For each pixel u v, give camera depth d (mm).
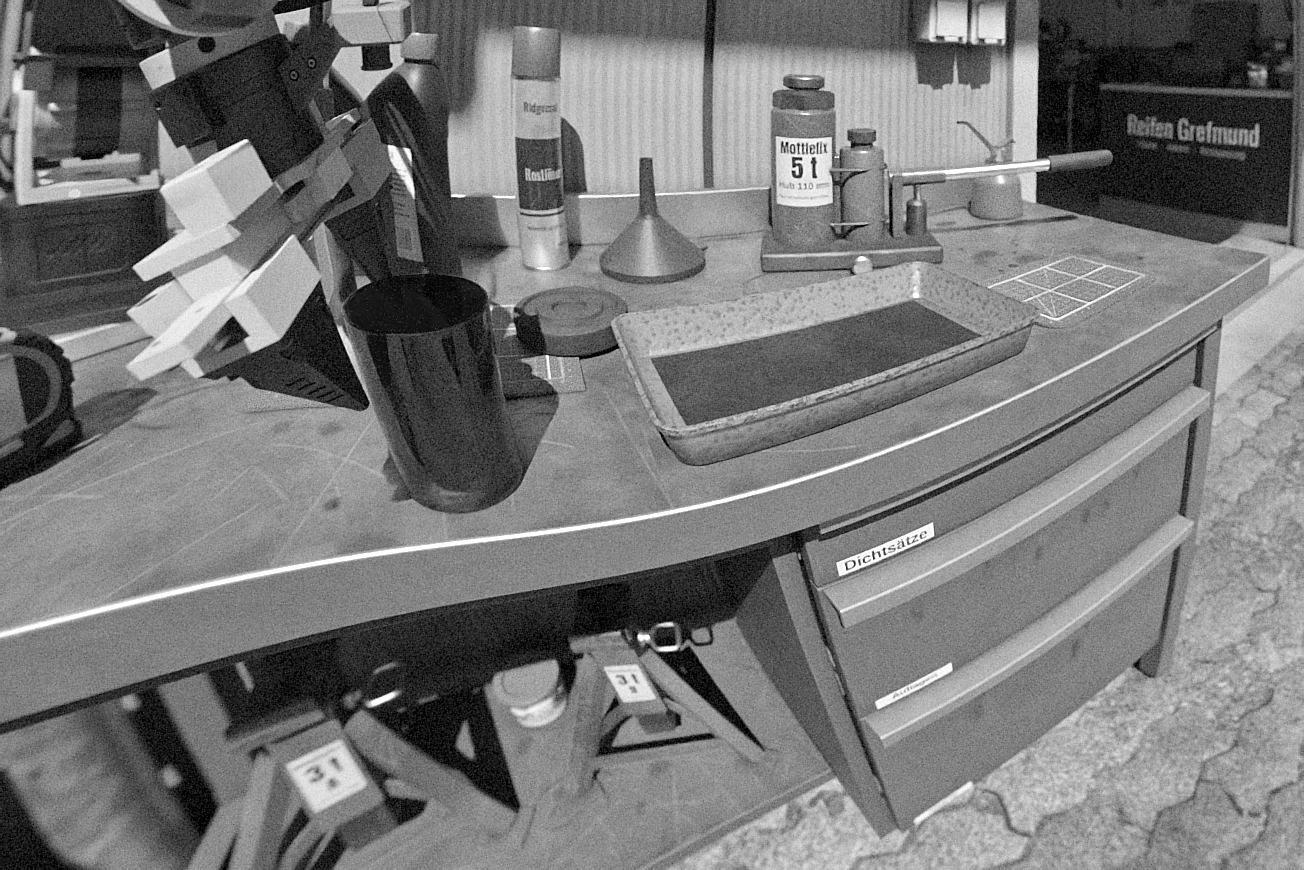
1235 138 3478
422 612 85
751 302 401
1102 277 588
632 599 426
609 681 241
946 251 667
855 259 557
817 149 593
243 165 69
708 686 353
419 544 86
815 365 362
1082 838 264
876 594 269
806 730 325
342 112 260
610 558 149
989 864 224
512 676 218
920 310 484
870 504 262
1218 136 3562
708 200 623
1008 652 353
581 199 509
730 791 214
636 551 161
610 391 266
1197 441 612
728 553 226
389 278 151
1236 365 1788
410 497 104
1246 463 1225
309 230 103
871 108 847
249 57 82
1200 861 221
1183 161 3721
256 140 82
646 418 252
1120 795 331
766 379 330
